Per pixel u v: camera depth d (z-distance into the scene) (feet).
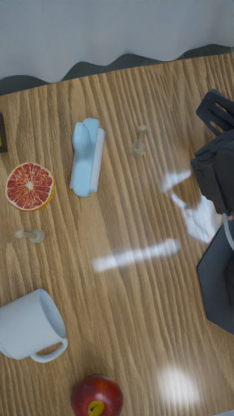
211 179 1.078
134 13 1.475
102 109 1.796
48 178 1.740
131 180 1.750
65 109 1.796
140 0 1.376
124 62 2.512
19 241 1.711
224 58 1.838
